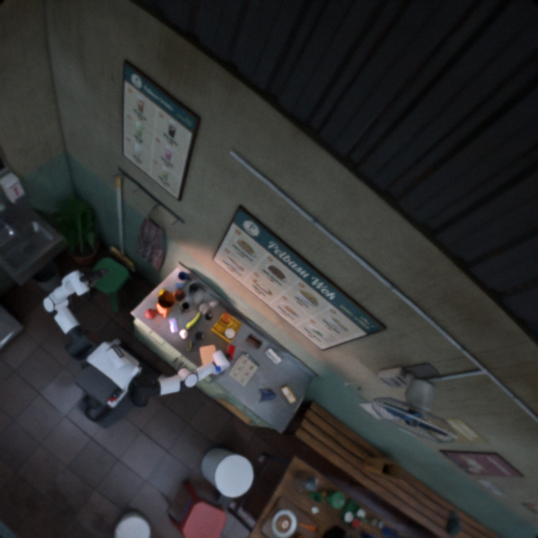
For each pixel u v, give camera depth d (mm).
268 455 2942
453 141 936
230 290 2357
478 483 2383
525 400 1428
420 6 722
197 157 1536
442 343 1493
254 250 1787
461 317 1317
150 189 1984
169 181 1775
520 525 2603
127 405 2678
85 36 1351
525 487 2017
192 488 2521
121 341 3014
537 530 2504
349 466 2882
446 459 2377
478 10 672
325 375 2480
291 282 1806
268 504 2253
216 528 2204
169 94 1332
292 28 939
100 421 2536
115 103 1582
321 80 1006
